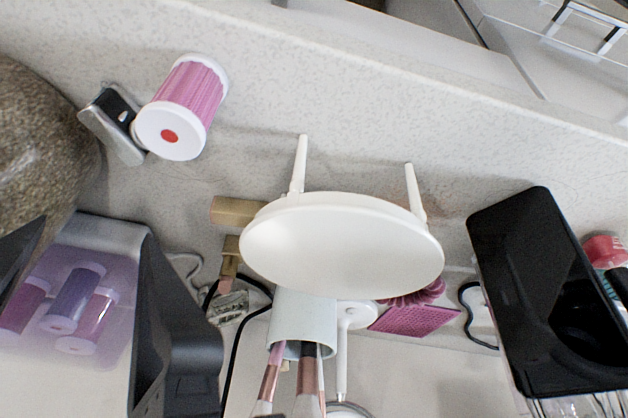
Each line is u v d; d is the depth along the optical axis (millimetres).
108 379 427
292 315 316
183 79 186
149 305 141
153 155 270
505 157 255
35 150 199
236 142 256
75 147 226
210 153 265
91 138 241
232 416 439
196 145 181
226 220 299
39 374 411
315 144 254
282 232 204
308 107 230
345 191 292
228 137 252
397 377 532
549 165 258
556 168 260
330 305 337
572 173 263
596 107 300
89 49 206
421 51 266
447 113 228
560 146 244
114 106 213
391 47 254
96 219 321
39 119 203
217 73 206
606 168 258
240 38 196
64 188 220
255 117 238
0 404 384
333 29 244
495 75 279
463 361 581
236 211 294
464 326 494
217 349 123
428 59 259
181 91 179
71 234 306
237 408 446
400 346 566
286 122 240
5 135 185
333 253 219
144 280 155
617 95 343
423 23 575
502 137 241
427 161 261
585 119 245
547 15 510
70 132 222
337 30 245
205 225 339
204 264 399
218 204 296
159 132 176
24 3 187
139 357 141
